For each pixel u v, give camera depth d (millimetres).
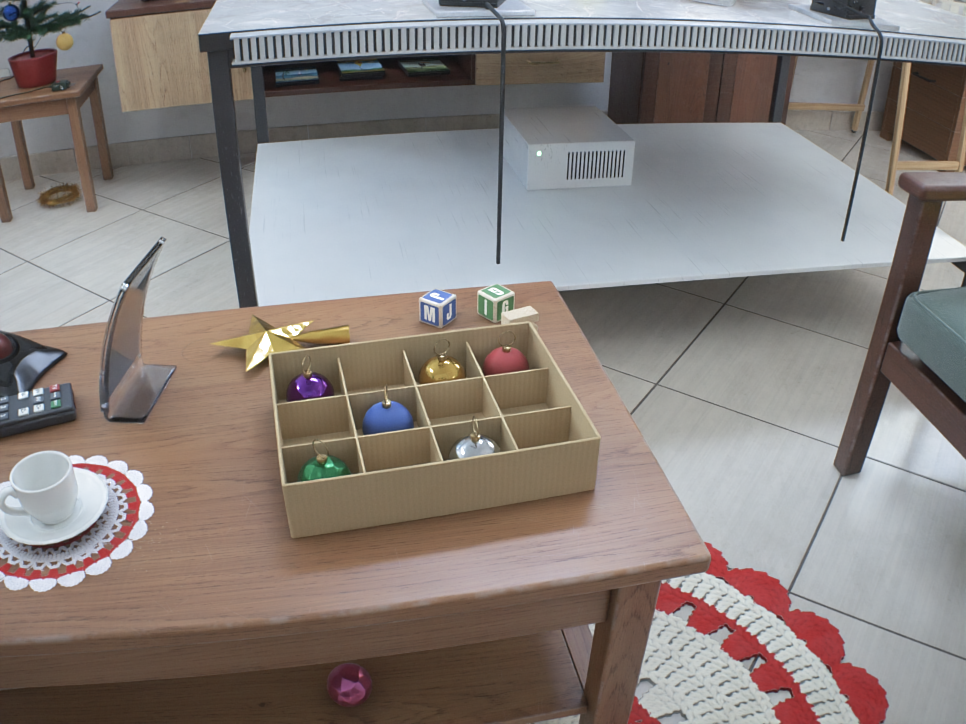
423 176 2110
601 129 2093
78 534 748
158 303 2007
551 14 1323
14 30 2249
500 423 846
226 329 1068
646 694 1105
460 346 960
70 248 2272
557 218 1902
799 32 1364
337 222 1864
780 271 1722
